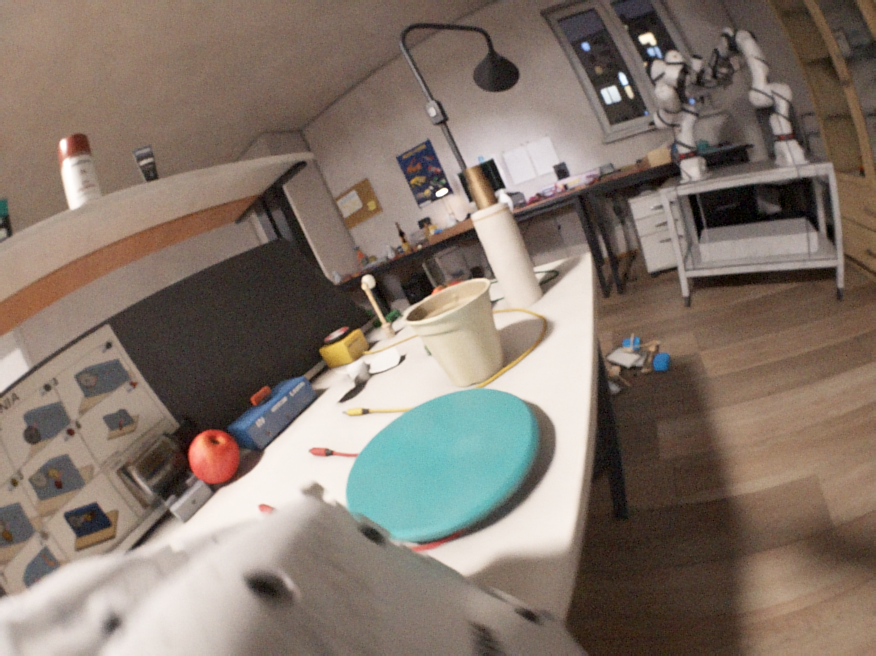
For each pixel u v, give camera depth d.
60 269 0.354
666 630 0.436
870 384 0.465
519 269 0.454
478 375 0.332
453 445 0.229
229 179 0.556
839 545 0.269
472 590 0.060
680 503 0.713
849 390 0.534
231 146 2.753
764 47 1.037
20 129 0.603
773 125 0.841
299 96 2.538
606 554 0.708
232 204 0.707
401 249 2.908
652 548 0.649
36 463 0.223
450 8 1.964
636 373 1.317
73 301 1.755
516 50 2.181
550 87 2.249
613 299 2.053
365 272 2.796
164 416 0.400
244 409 0.489
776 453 0.619
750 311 1.200
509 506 0.185
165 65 1.164
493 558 0.155
